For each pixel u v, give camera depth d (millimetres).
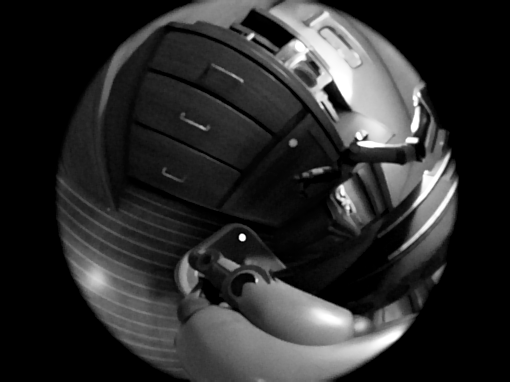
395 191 913
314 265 317
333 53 363
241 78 242
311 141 432
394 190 915
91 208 204
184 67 175
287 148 445
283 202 708
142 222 425
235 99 290
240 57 189
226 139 387
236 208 693
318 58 395
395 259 103
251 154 446
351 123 683
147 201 500
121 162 312
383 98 444
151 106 229
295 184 607
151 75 149
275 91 281
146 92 185
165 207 567
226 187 554
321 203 775
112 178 271
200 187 531
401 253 98
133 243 337
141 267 306
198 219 678
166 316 234
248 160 464
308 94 292
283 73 238
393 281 76
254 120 366
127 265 258
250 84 259
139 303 192
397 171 779
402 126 475
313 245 916
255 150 435
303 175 390
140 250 347
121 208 361
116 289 148
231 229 495
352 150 283
